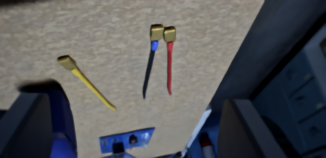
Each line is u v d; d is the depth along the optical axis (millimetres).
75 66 189
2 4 135
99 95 242
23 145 74
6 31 148
